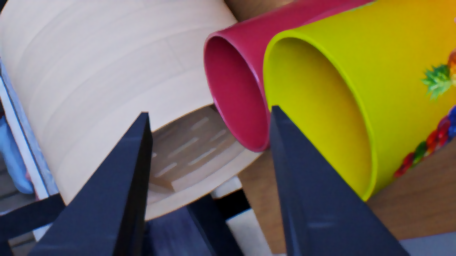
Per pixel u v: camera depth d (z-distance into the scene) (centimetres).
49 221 122.4
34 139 380.6
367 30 26.3
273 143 13.7
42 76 54.4
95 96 50.5
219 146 63.2
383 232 10.3
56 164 53.2
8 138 522.4
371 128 24.0
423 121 25.0
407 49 25.6
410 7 27.4
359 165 30.0
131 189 12.2
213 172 64.7
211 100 48.3
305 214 10.9
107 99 49.9
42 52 54.8
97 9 53.6
